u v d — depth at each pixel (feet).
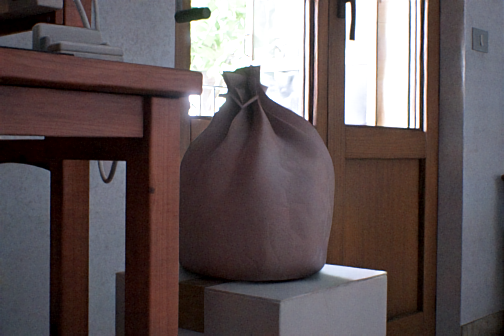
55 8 3.019
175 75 2.439
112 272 4.607
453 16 8.219
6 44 4.041
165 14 4.893
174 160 2.575
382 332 3.283
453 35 8.220
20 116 2.165
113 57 2.450
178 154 2.588
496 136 8.784
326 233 3.159
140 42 4.741
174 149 2.574
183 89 2.467
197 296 2.910
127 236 2.577
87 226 3.217
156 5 4.834
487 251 8.651
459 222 8.179
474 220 8.378
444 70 8.295
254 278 2.962
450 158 8.250
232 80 3.214
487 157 8.606
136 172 2.543
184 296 2.952
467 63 8.185
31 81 2.056
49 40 2.409
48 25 2.472
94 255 4.503
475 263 8.418
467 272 8.270
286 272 2.951
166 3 4.898
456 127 8.201
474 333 8.363
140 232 2.530
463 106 8.144
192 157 3.164
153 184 2.506
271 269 2.927
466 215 8.225
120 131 2.439
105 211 4.559
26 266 4.157
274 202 2.894
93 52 2.406
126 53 4.658
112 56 2.451
